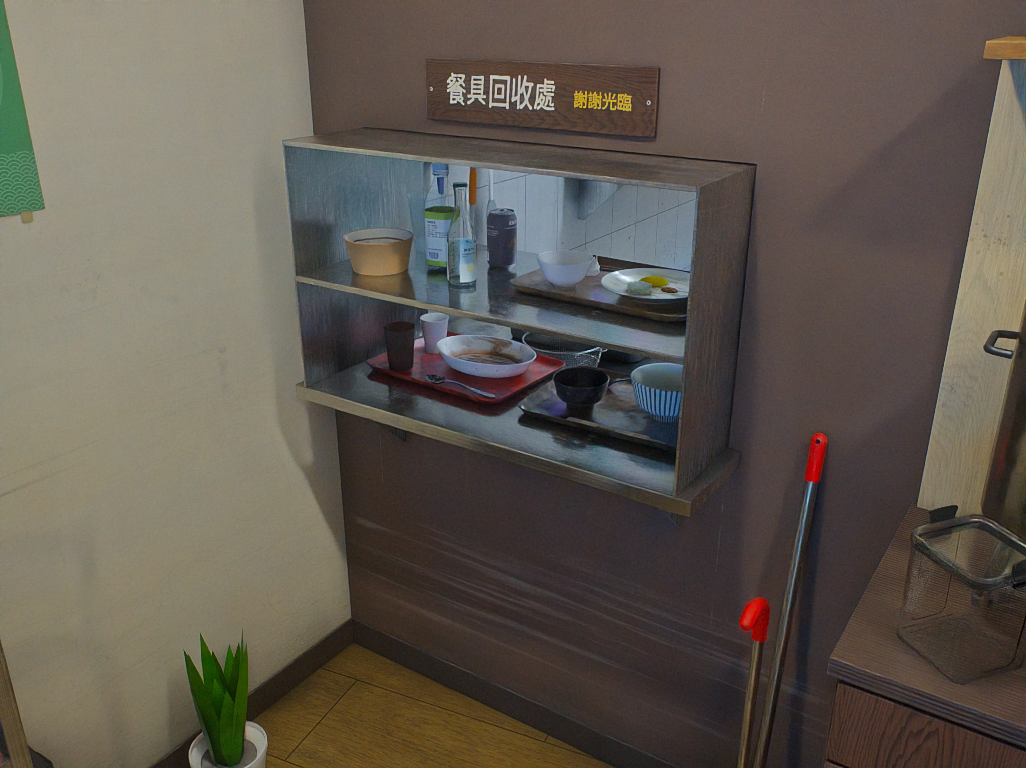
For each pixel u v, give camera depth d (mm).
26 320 1661
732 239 1575
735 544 1859
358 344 2185
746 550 1849
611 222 3473
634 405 1972
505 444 1805
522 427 1877
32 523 1755
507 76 1796
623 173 1514
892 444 1616
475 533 2261
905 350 1552
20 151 1586
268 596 2343
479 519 2238
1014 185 1371
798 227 1586
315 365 2078
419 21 1879
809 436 1697
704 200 1435
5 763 1359
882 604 1349
